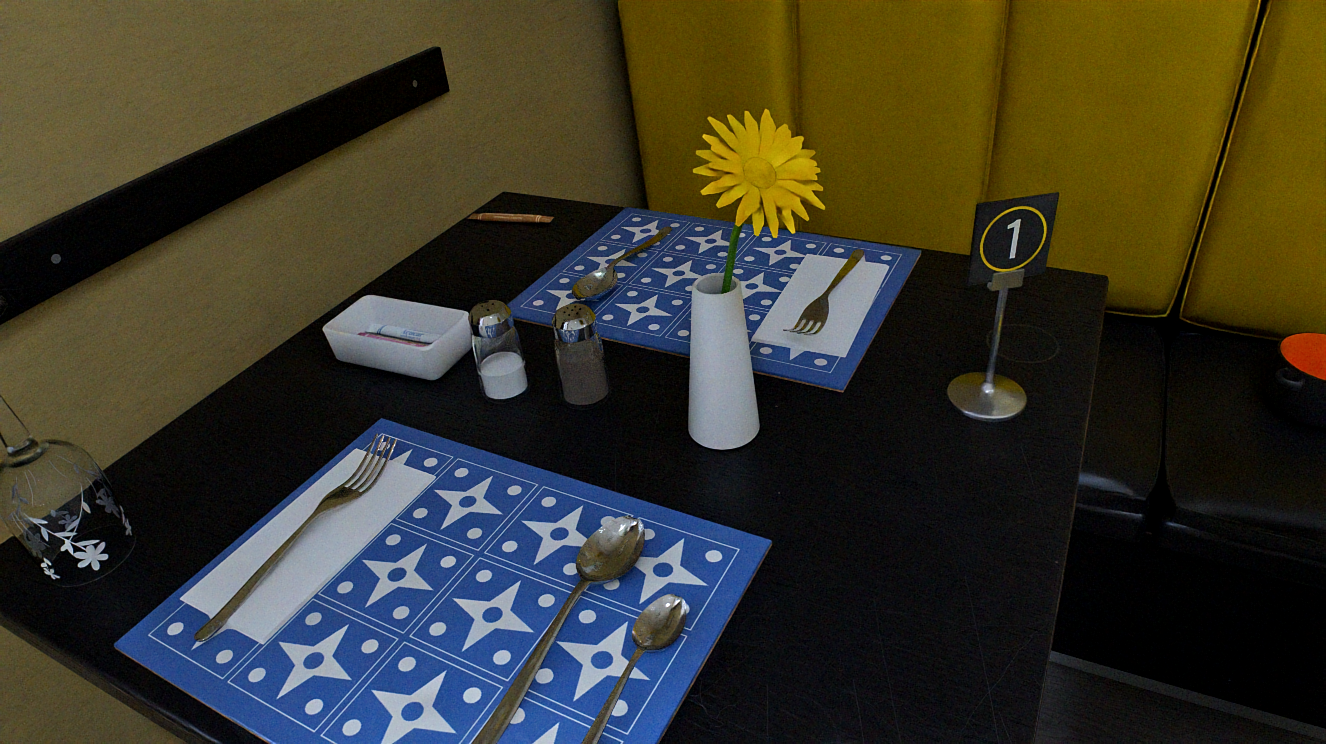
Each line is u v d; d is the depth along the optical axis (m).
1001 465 0.596
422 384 0.736
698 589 0.522
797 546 0.550
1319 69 0.933
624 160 1.516
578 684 0.473
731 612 0.507
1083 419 0.628
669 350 0.741
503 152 1.205
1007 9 1.071
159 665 0.503
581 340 0.652
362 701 0.473
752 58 1.242
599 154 1.437
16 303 0.659
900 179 1.260
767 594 0.520
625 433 0.659
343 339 0.751
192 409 0.733
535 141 1.268
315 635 0.514
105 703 0.811
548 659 0.488
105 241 0.715
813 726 0.446
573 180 1.382
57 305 0.701
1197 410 1.088
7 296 0.652
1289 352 1.075
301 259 0.927
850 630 0.494
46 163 0.670
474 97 1.126
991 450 0.609
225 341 0.860
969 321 0.748
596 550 0.547
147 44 0.723
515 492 0.607
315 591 0.542
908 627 0.492
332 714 0.468
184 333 0.816
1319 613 0.991
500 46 1.151
